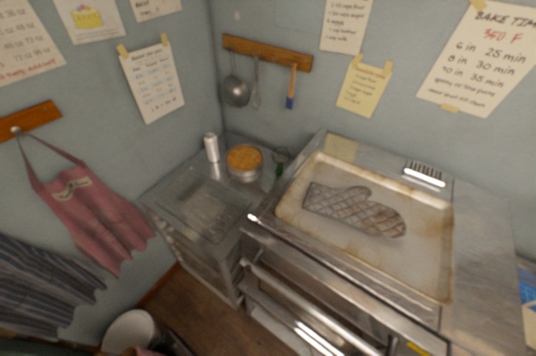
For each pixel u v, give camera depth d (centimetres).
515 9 55.9
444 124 79.5
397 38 72.4
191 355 121.8
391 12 69.5
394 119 87.9
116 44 79.4
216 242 94.1
